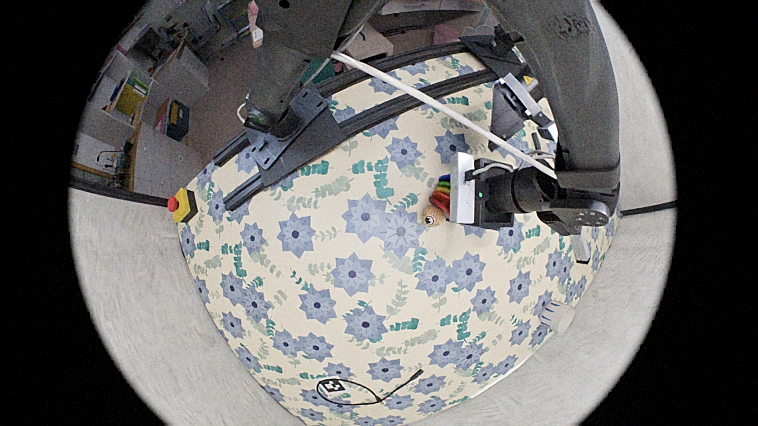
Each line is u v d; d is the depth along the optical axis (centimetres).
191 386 13.2
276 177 35.8
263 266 37.3
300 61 11.5
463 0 64.7
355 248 37.7
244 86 138.6
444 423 25.7
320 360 34.5
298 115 35.6
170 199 31.5
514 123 22.2
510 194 20.1
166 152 79.7
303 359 34.5
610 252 32.6
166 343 16.0
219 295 36.4
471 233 37.6
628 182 28.5
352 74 39.1
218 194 39.4
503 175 22.8
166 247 32.1
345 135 37.9
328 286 36.8
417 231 37.9
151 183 62.0
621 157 29.8
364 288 36.7
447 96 41.4
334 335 35.4
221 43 143.0
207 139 133.0
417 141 40.0
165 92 88.7
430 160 39.5
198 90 128.1
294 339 35.3
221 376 23.8
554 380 16.9
